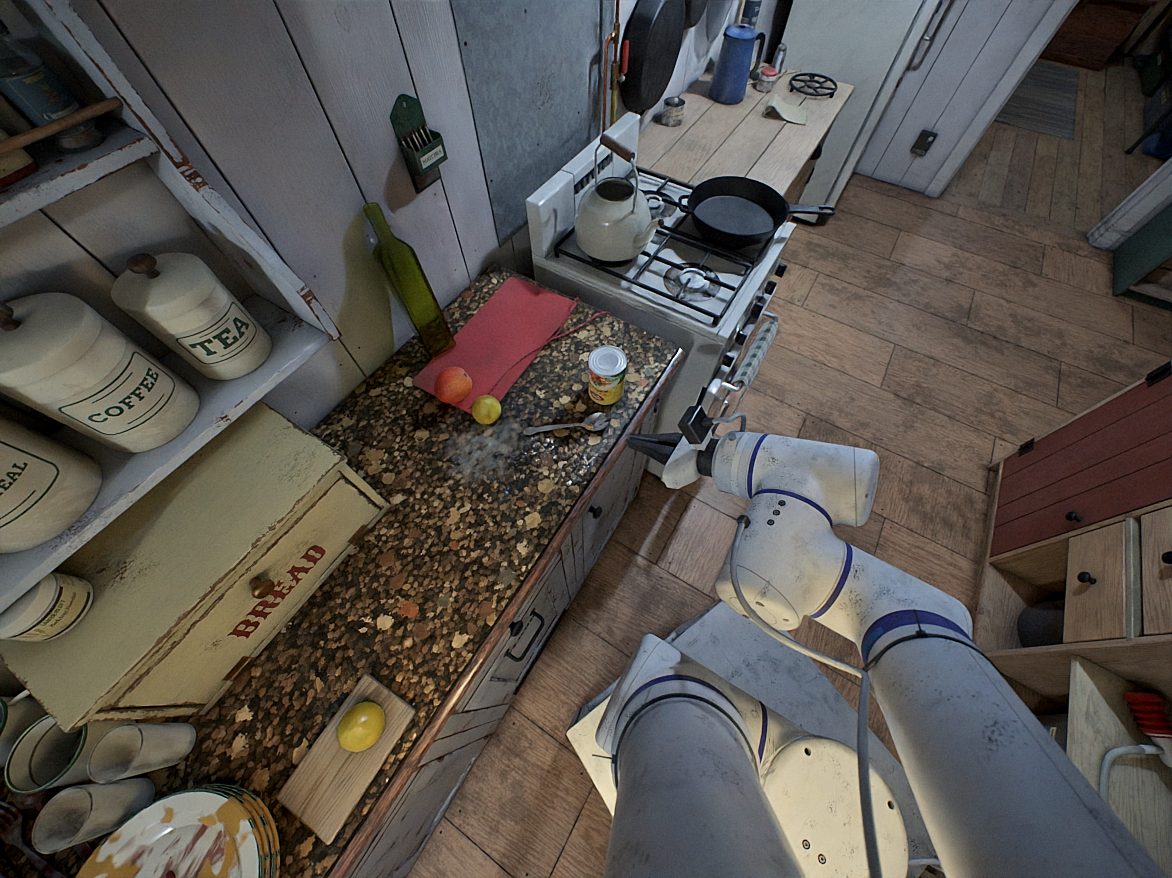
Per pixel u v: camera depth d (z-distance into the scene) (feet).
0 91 1.273
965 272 8.250
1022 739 0.917
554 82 3.430
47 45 1.387
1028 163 10.167
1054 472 4.955
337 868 1.906
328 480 2.115
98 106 1.367
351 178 2.409
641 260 3.855
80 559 1.843
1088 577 3.855
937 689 1.093
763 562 1.629
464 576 2.462
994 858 0.747
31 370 1.371
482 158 3.150
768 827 0.881
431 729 2.163
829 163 7.849
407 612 2.364
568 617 5.144
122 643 1.686
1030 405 6.740
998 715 0.981
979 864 0.761
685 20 4.494
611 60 3.930
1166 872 3.078
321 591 2.413
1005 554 5.031
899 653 1.271
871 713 4.699
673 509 5.827
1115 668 3.643
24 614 1.547
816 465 1.815
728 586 1.657
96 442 1.800
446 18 2.459
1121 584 3.643
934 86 8.235
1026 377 7.013
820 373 7.004
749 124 5.091
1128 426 4.343
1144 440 4.103
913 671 1.184
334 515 2.265
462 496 2.701
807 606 1.629
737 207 4.050
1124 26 11.906
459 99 2.771
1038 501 4.963
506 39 2.860
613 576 5.384
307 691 2.176
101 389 1.532
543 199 3.440
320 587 2.423
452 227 3.213
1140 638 3.312
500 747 4.512
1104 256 8.530
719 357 3.626
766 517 1.746
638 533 5.658
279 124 2.010
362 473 2.771
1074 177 9.896
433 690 2.184
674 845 0.770
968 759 0.905
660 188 4.233
